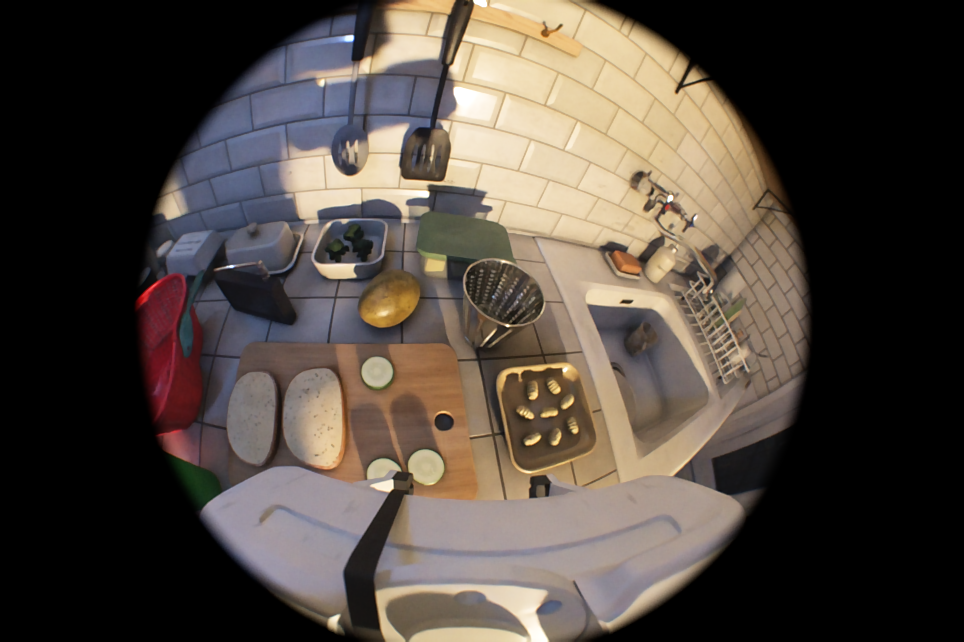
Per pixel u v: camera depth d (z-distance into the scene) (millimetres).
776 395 452
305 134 264
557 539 54
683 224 567
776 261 473
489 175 424
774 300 506
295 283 335
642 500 64
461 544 54
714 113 225
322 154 311
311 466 189
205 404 182
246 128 197
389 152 349
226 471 153
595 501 74
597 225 568
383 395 270
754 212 480
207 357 216
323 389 239
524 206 501
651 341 619
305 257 368
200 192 232
